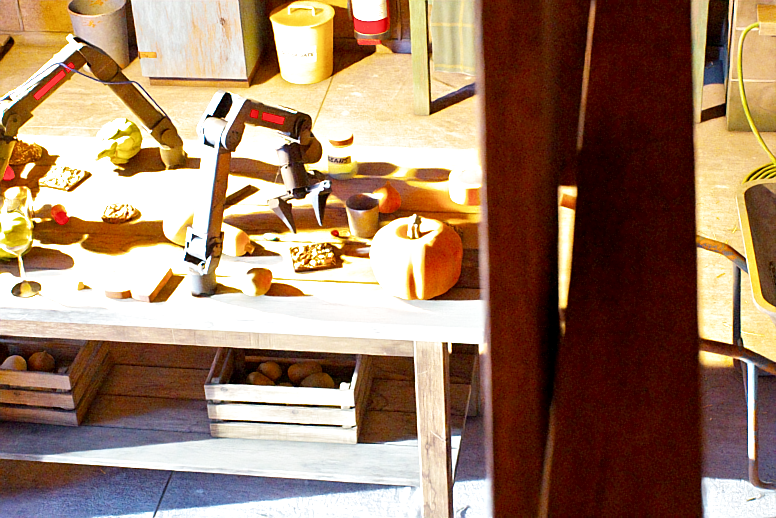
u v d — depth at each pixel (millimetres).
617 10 669
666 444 425
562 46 719
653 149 565
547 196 487
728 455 4124
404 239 3393
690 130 575
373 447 3881
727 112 5636
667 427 431
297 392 3823
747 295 4745
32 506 4093
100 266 3614
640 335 468
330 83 6124
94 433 3984
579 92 731
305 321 3387
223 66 6029
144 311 3448
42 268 3623
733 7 5580
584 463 420
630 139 572
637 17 662
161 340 3574
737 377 4406
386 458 3842
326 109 5934
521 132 458
